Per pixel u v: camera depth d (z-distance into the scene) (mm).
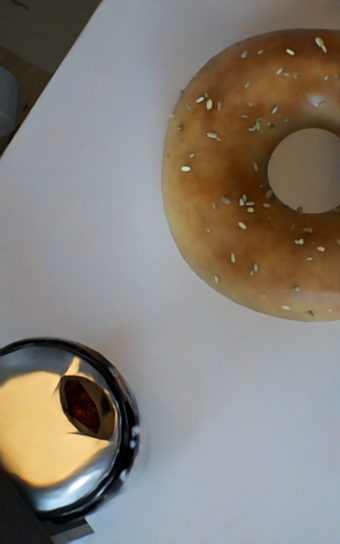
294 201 448
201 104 437
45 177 450
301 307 431
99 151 451
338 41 439
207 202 431
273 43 440
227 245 428
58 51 1402
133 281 444
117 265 445
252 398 438
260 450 436
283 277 426
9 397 308
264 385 439
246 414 437
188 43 457
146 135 452
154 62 456
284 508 433
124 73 455
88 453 306
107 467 305
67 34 1405
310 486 434
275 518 432
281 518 432
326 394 438
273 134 443
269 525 432
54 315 443
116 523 432
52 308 443
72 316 442
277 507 433
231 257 428
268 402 438
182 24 458
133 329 442
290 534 431
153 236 447
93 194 449
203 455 435
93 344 441
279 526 432
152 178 450
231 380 439
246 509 433
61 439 306
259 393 438
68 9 1410
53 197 449
